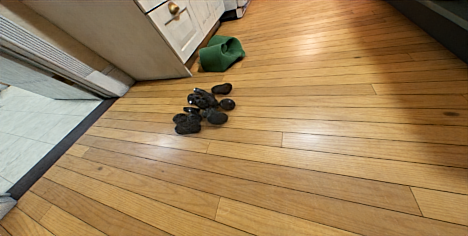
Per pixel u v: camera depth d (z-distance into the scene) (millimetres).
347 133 405
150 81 967
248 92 630
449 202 274
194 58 966
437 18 537
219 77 770
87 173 578
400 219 276
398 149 349
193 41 800
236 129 519
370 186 319
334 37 721
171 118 657
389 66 515
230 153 464
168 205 411
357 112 437
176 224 374
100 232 414
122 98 918
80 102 1058
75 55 713
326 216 307
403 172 319
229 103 560
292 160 399
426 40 547
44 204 535
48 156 718
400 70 492
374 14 757
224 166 441
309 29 840
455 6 483
